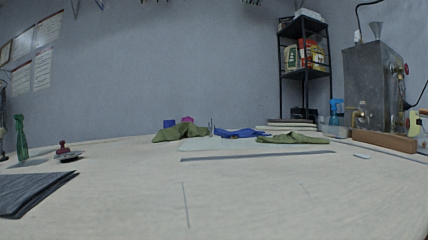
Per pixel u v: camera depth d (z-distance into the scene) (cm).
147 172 31.3
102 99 122.4
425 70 47.0
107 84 121.4
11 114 90.6
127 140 80.9
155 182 26.5
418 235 9.7
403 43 56.8
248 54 144.7
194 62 135.9
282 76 145.3
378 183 21.6
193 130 78.5
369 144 56.1
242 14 136.9
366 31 81.3
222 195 22.1
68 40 102.2
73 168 33.6
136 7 114.7
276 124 105.3
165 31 125.5
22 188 16.9
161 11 121.0
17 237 8.4
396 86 57.4
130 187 24.3
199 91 141.0
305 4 135.4
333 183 23.7
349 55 70.2
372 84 60.1
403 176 22.6
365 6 74.9
